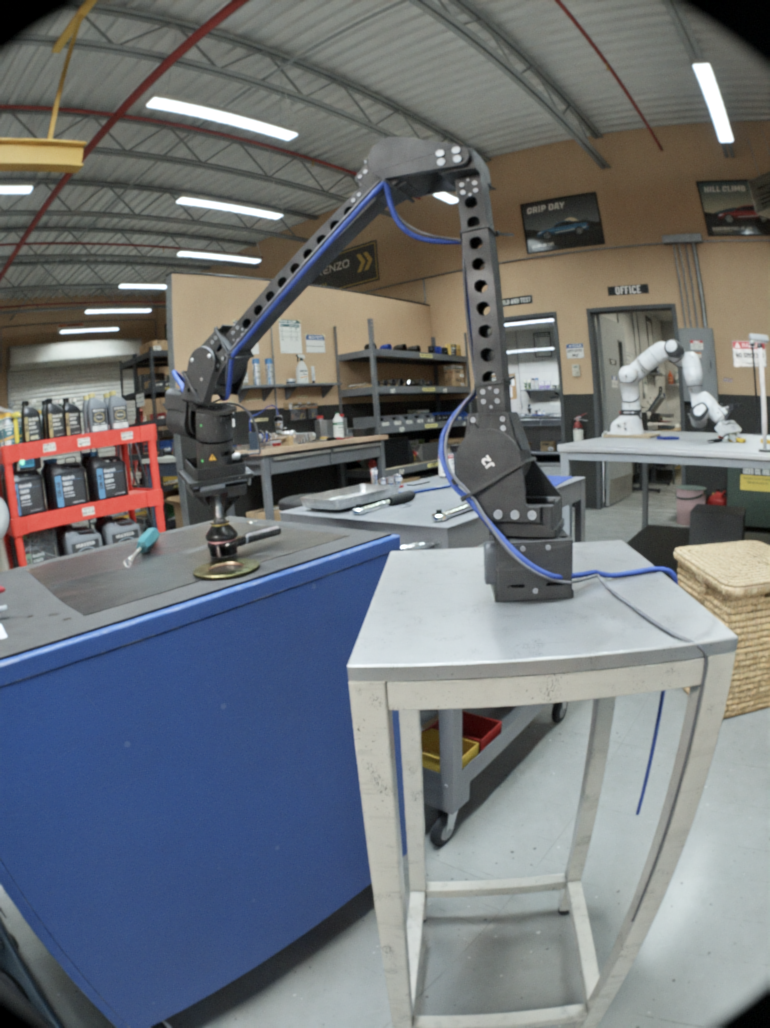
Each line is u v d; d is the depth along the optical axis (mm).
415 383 5690
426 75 3556
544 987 760
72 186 4664
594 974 667
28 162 1687
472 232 568
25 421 2277
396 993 586
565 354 5483
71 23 1600
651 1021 586
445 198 4836
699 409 2440
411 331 6204
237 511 4610
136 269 8513
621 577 641
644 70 3022
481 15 2546
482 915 1008
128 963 556
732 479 4080
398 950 557
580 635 489
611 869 1075
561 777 1503
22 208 4742
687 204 4134
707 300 4319
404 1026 614
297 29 2763
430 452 6029
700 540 3019
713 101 2248
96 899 536
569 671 453
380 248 6710
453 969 854
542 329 10646
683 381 4624
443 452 647
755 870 896
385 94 3946
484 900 1057
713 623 467
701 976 653
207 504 863
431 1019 631
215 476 819
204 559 861
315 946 944
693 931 790
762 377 1759
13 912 882
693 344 4455
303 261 673
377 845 516
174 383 4047
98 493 2649
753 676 1548
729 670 434
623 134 4292
